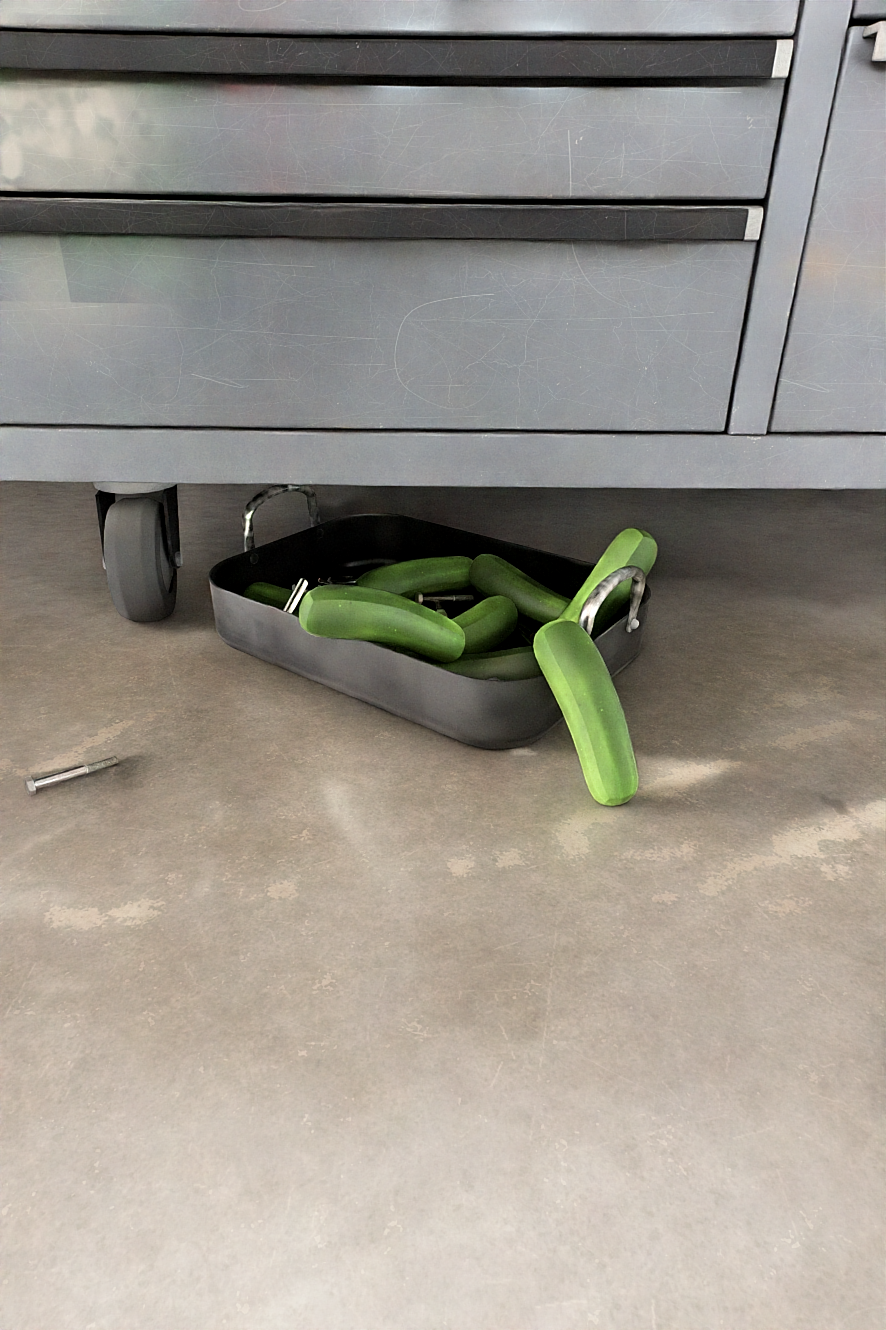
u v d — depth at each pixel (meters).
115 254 0.718
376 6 0.640
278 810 0.647
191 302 0.735
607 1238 0.383
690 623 0.944
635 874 0.588
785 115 0.669
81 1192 0.399
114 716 0.763
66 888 0.572
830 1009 0.492
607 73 0.633
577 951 0.527
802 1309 0.360
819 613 0.970
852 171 0.688
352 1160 0.412
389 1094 0.442
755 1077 0.453
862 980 0.511
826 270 0.721
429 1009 0.488
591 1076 0.452
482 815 0.643
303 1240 0.381
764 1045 0.470
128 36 0.626
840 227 0.706
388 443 0.788
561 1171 0.408
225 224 0.680
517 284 0.727
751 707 0.786
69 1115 0.432
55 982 0.504
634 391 0.768
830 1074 0.455
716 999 0.497
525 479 0.803
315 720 0.760
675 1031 0.477
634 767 0.642
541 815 0.644
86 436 0.787
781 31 0.646
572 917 0.552
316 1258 0.374
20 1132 0.424
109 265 0.722
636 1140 0.422
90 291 0.732
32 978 0.506
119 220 0.680
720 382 0.764
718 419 0.779
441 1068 0.455
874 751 0.725
